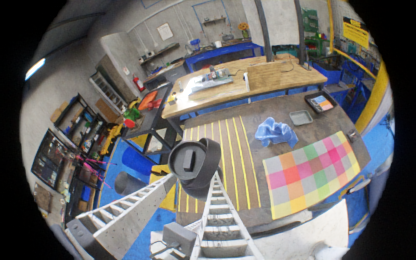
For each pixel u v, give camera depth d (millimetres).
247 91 745
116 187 1083
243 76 895
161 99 1211
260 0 410
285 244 250
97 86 2387
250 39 1980
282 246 249
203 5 1674
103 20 1305
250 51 2605
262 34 662
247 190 420
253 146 547
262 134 563
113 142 2555
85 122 2095
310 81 616
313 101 561
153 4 1451
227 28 2157
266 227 640
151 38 2225
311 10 1051
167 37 2271
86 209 1139
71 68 1396
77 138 1715
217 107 2089
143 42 2266
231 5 1649
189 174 119
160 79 3225
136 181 1218
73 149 1501
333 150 334
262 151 512
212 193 79
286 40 655
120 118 3258
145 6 1463
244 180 454
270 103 688
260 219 319
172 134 1299
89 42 1626
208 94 866
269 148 508
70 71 1385
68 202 653
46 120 722
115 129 2734
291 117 537
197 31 2226
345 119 368
